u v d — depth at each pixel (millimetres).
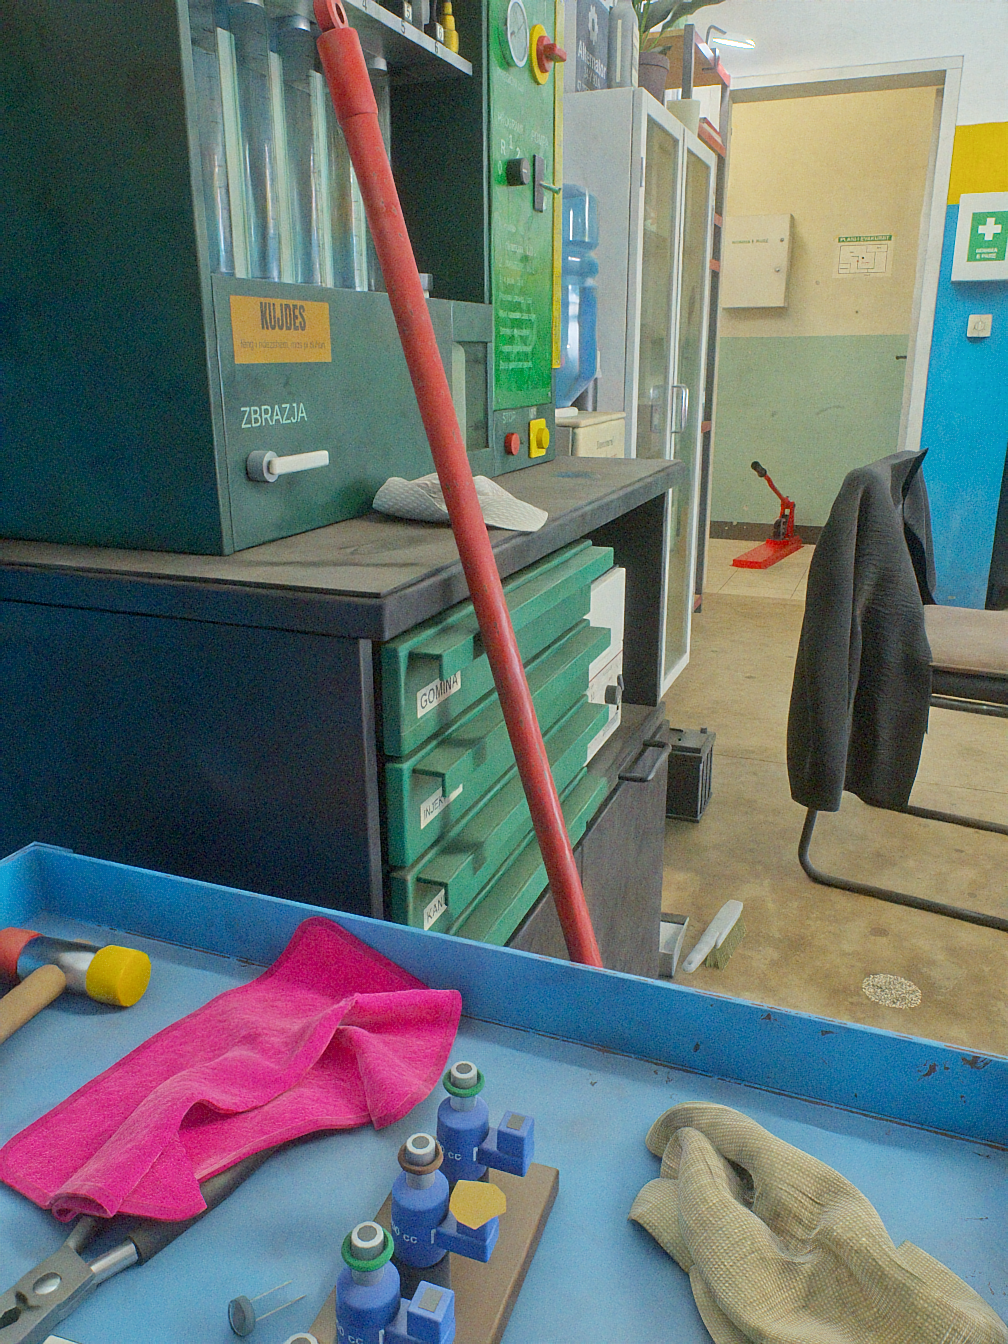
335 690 651
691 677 3502
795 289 5558
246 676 675
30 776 778
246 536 750
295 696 664
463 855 735
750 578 5027
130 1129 482
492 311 1127
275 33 910
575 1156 504
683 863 2229
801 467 5801
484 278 1109
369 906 690
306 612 636
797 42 3903
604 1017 574
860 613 1937
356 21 878
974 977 1819
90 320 715
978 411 4020
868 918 2009
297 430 797
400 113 1093
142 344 704
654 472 1240
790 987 1793
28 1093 549
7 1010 581
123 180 675
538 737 712
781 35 3916
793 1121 526
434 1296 352
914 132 5157
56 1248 453
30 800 785
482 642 709
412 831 693
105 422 734
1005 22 3650
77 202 692
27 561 719
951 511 4155
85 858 697
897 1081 519
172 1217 442
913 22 3750
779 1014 533
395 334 927
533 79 1165
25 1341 401
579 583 907
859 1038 520
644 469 1262
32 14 666
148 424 721
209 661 683
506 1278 422
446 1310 349
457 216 1101
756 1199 442
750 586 4855
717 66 3522
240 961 666
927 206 4116
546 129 1218
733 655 3753
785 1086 543
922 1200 477
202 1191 467
